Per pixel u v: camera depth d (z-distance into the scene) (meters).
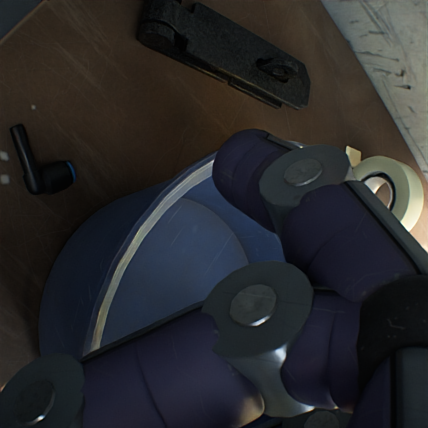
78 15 0.222
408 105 0.371
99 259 0.160
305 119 0.319
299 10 0.317
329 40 0.336
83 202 0.226
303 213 0.088
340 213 0.082
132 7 0.240
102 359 0.080
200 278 0.262
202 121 0.268
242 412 0.073
